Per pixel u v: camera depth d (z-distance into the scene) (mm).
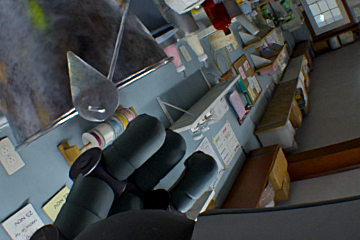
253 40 2660
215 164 103
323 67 4327
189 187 100
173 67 1614
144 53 279
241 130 2079
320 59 4895
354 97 2701
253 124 2296
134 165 84
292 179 2041
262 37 2717
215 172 103
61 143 935
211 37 1518
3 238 667
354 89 2878
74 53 238
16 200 745
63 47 236
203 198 1145
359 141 1695
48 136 902
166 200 99
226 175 1729
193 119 1311
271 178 1730
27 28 231
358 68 3385
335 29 4933
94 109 219
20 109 244
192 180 100
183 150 100
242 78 2361
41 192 822
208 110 1384
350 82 3125
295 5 4643
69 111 231
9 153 768
